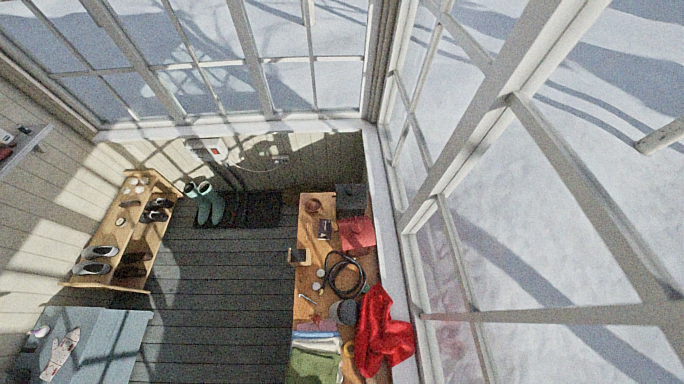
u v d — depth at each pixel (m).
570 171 0.255
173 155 1.616
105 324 1.149
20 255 1.043
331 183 2.079
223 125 1.406
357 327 0.792
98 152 1.491
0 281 0.960
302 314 0.866
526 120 0.318
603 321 0.216
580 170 0.248
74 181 1.327
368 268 0.973
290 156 1.710
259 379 1.324
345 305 0.812
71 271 1.285
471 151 0.478
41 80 1.048
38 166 1.136
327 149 1.660
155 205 1.836
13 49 0.911
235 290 1.627
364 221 0.877
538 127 0.298
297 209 2.025
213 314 1.528
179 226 1.906
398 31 0.885
